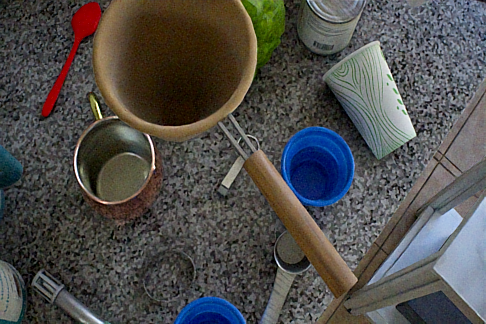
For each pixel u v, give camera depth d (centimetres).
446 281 90.7
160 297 71.5
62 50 77.9
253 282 72.5
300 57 79.3
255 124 76.9
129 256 72.4
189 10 44.7
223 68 46.5
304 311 72.0
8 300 63.7
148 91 48.6
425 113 78.5
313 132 69.2
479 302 90.1
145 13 44.1
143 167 74.7
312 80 78.6
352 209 75.1
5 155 61.3
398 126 71.8
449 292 93.3
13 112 75.6
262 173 38.4
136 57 46.0
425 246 149.1
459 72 80.1
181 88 51.3
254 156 38.6
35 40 78.0
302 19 75.8
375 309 135.2
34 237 72.2
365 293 136.0
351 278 37.2
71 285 71.2
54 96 75.6
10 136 74.9
